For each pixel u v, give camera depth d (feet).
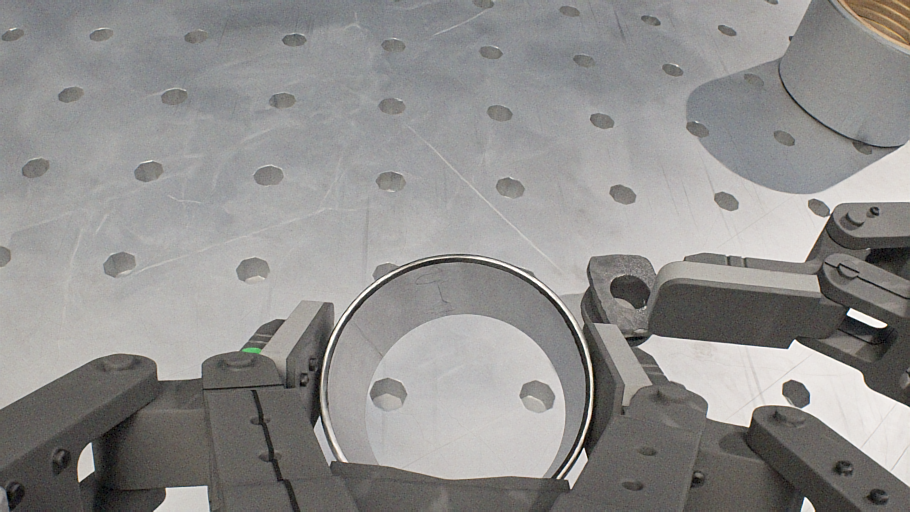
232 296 0.829
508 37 1.240
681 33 1.330
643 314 0.820
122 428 0.341
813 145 1.159
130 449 0.345
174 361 0.764
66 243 0.846
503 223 0.953
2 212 0.864
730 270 0.520
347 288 0.856
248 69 1.102
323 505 0.211
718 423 0.379
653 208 1.007
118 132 0.981
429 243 0.916
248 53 1.128
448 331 0.834
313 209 0.930
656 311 0.544
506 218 0.960
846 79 1.121
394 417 0.756
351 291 0.854
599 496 0.242
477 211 0.962
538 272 0.907
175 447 0.352
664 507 0.236
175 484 0.357
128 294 0.811
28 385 0.719
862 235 0.537
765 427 0.339
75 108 1.004
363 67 1.136
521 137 1.070
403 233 0.922
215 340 0.788
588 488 0.247
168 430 0.349
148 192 0.915
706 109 1.179
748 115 1.186
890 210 0.555
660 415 0.348
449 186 0.986
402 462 0.724
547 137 1.077
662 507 0.236
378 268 0.889
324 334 0.482
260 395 0.301
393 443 0.737
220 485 0.230
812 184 1.091
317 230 0.908
